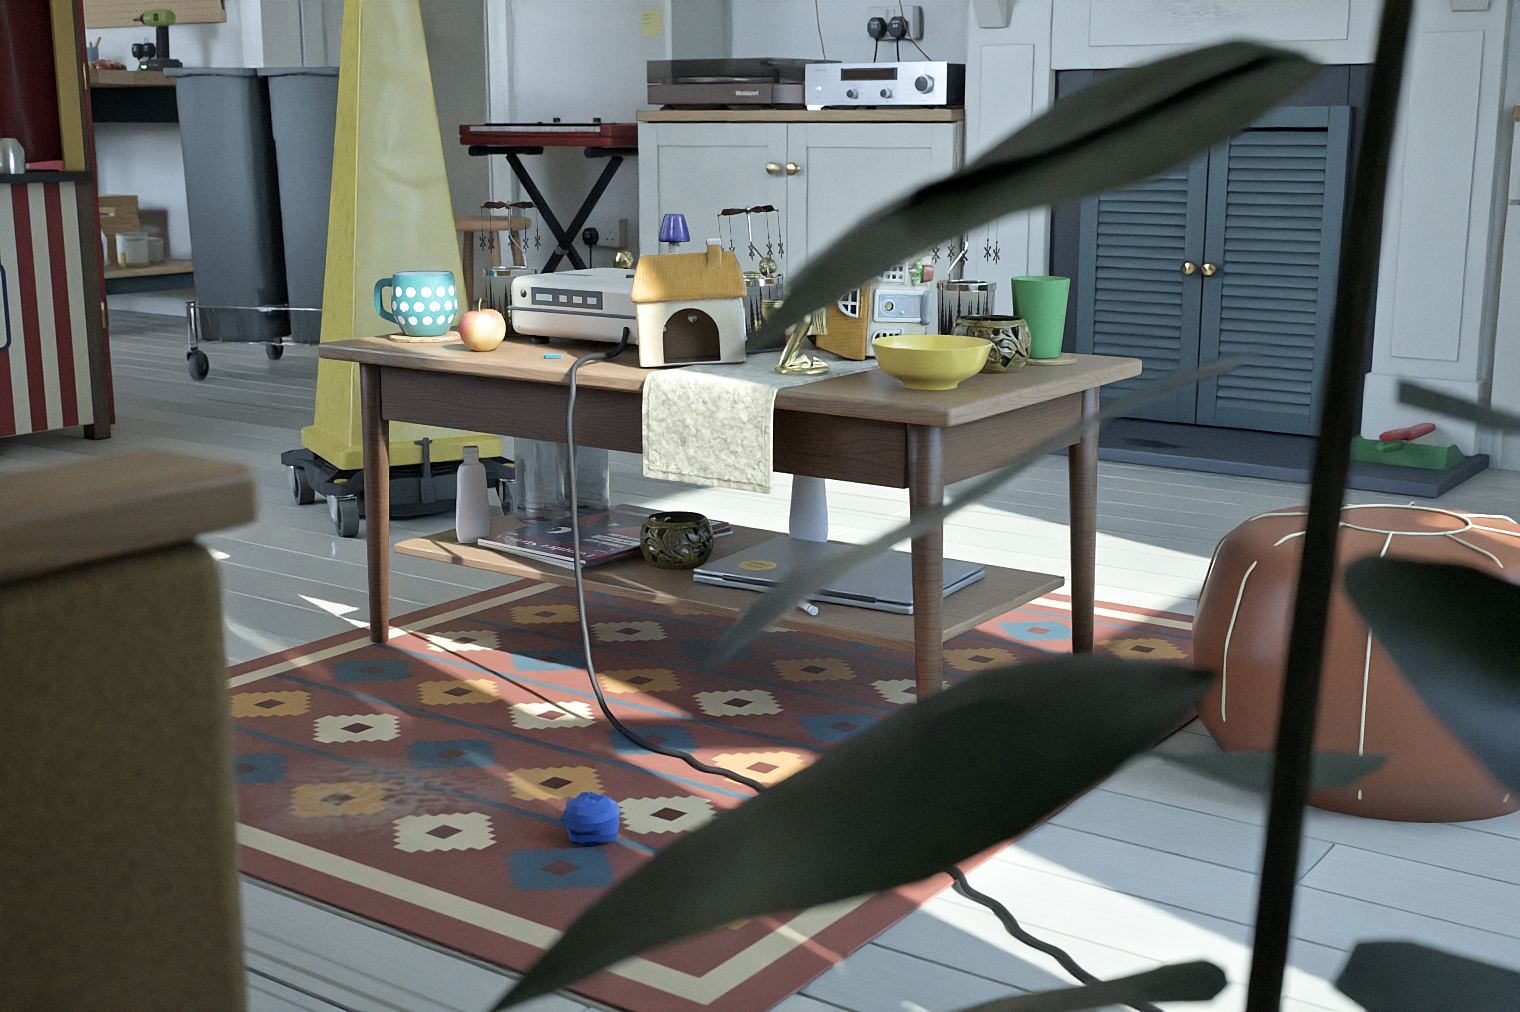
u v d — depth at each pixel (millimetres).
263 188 5087
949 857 475
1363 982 542
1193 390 4202
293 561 3068
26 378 4062
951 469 2039
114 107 6829
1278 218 4030
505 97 5761
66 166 4069
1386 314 3906
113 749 574
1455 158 3765
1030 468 3881
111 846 578
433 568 3018
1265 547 1983
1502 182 3768
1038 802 481
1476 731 409
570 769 2071
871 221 511
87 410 4199
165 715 589
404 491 3319
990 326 2155
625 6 5455
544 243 5804
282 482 3738
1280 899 526
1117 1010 1520
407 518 3398
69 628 556
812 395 2019
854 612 2190
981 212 448
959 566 2339
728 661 2483
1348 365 491
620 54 5497
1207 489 3658
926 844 486
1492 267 3808
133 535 567
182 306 6894
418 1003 1533
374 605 2560
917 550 2009
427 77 3292
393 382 2466
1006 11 4299
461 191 7289
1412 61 3782
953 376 2022
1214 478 3770
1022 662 570
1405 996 540
